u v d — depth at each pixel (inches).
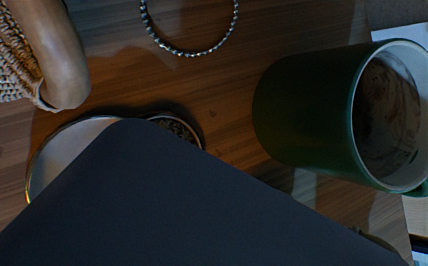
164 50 9.83
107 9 9.12
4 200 7.99
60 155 8.53
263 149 11.35
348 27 13.25
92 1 8.95
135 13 9.46
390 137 10.99
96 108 8.96
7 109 8.04
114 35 9.19
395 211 14.37
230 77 10.82
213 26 10.56
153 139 2.09
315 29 12.47
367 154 11.10
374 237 8.89
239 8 11.00
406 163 10.06
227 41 10.78
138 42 9.49
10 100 7.34
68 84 4.85
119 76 9.24
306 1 12.30
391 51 9.84
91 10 8.93
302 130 9.28
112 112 9.14
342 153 8.44
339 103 8.31
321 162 9.28
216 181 2.12
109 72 9.12
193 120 10.21
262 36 11.40
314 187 12.35
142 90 9.52
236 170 2.51
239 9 11.00
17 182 8.12
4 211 7.99
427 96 10.27
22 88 5.88
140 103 9.49
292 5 12.00
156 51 9.72
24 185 8.18
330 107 8.50
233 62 10.87
